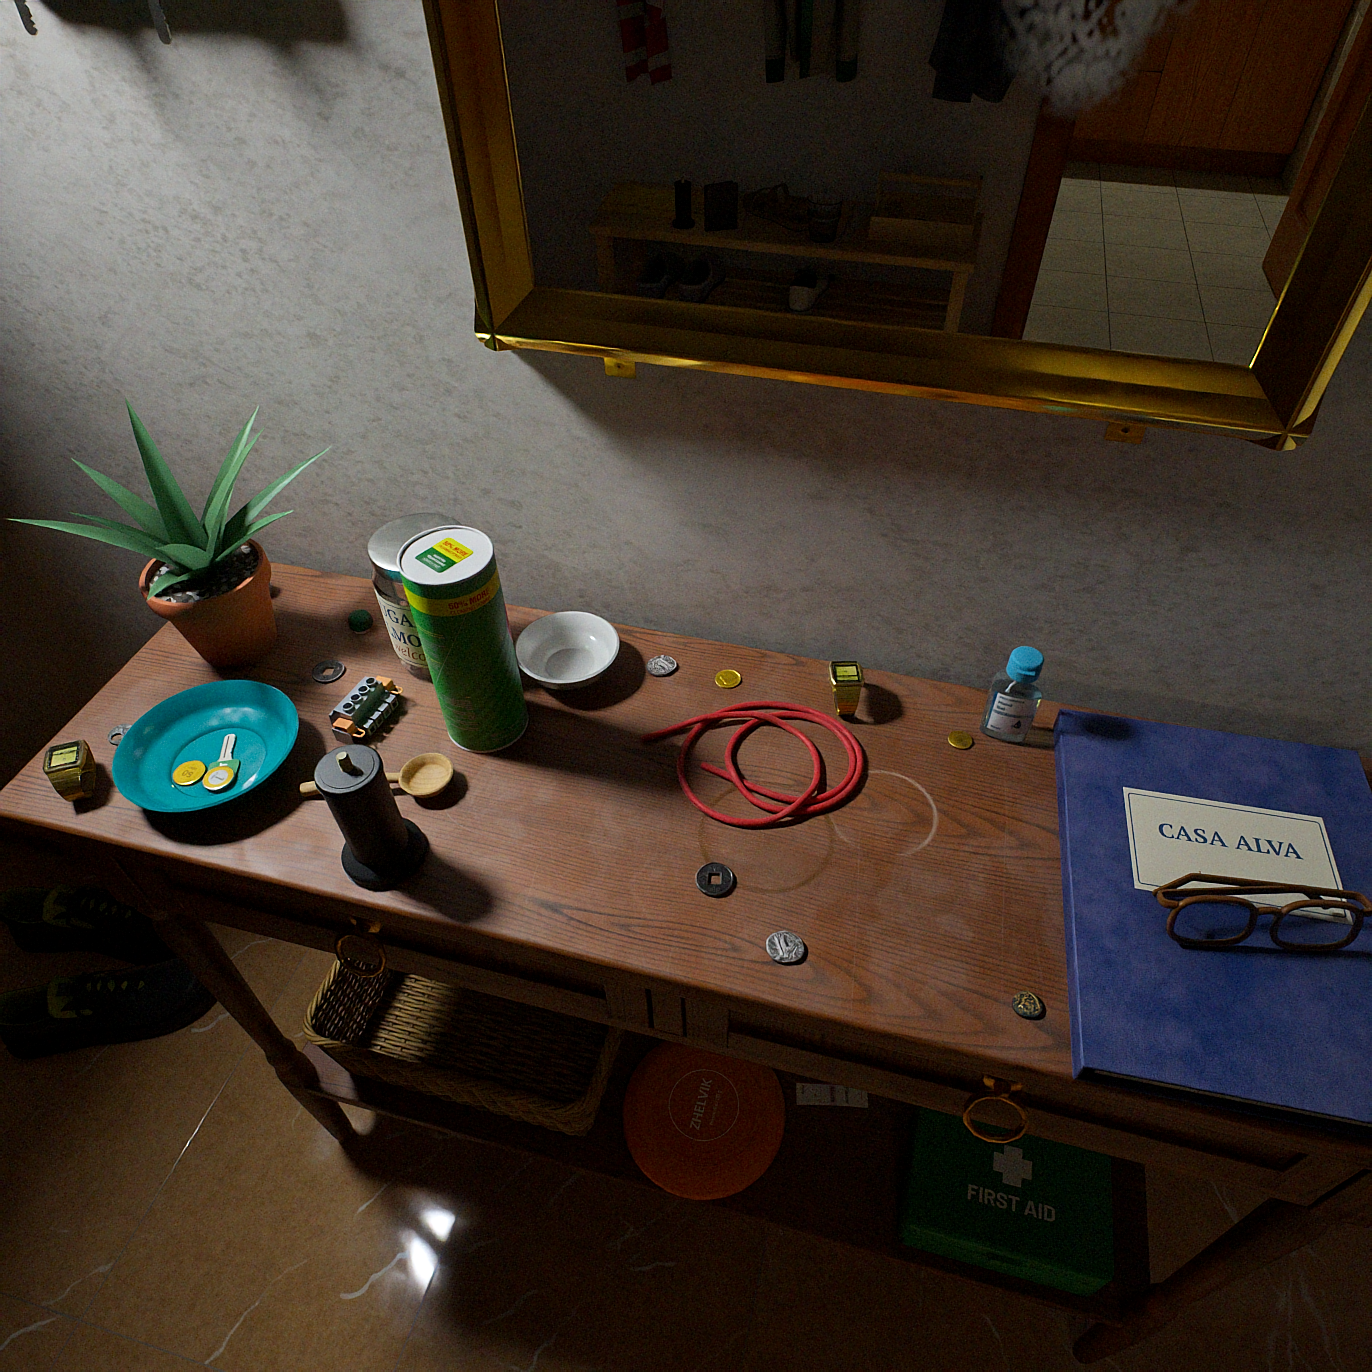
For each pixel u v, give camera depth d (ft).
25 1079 4.534
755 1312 3.862
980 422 2.181
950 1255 3.350
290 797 2.415
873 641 2.740
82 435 2.989
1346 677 2.410
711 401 2.324
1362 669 2.381
